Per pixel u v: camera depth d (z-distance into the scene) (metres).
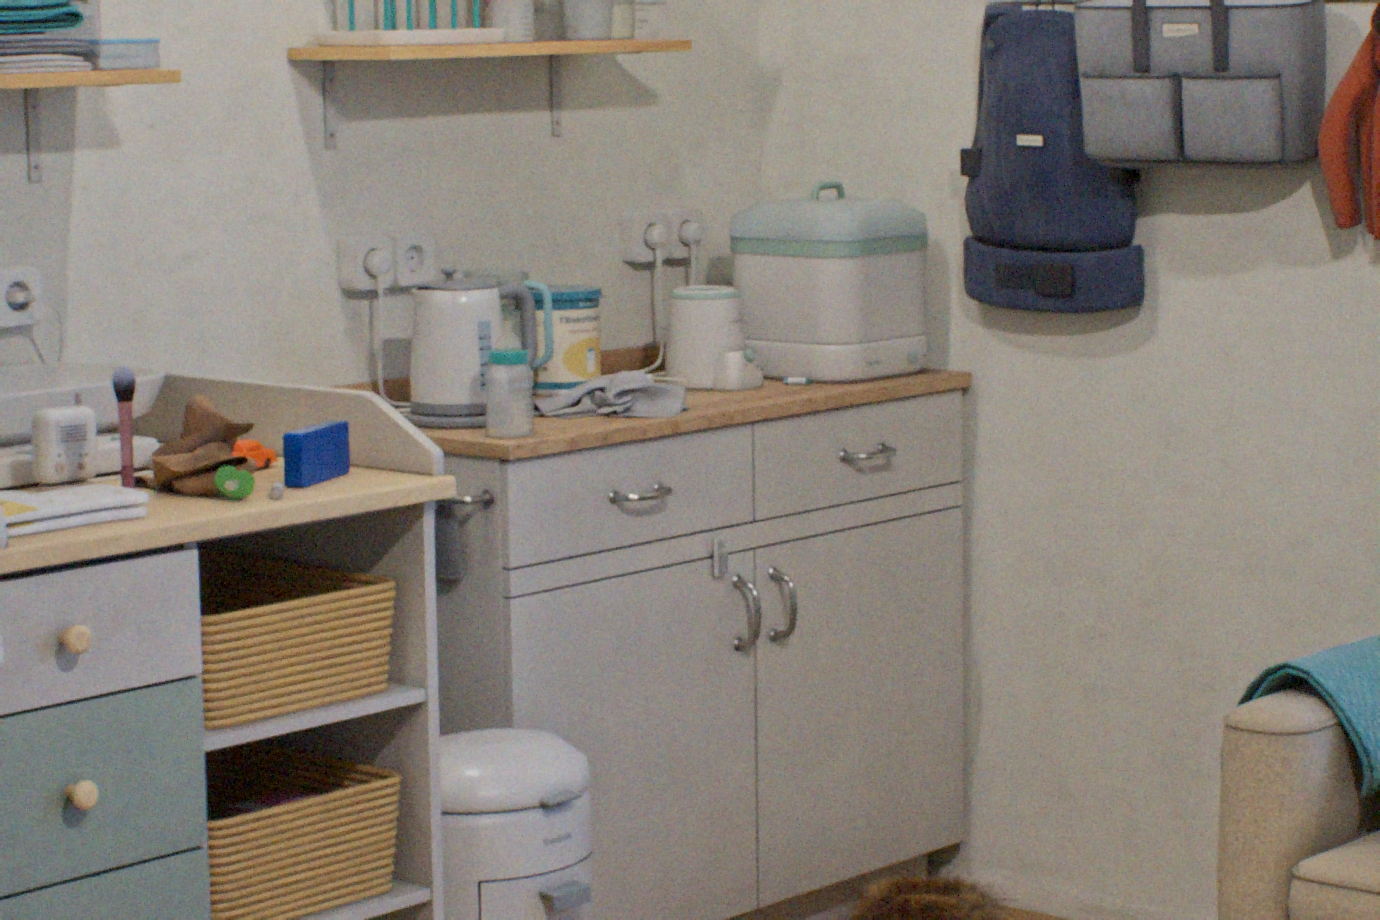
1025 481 5.289
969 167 5.205
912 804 5.305
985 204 5.200
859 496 5.136
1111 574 5.197
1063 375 5.216
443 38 4.726
